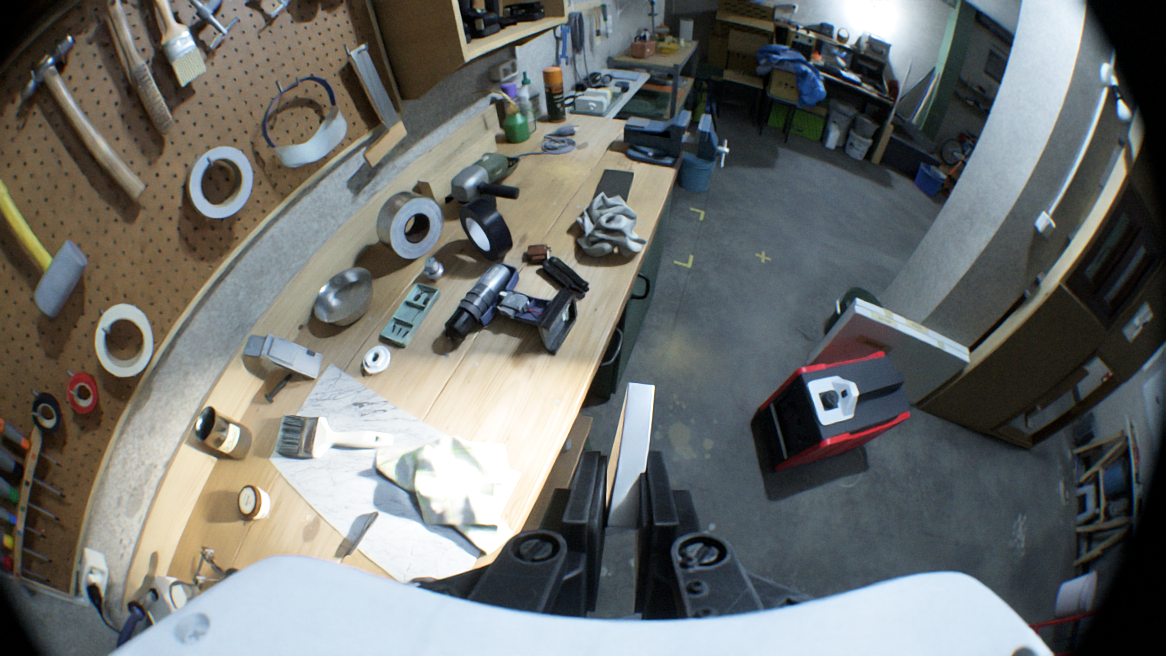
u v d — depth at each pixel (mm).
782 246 1905
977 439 951
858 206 2127
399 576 383
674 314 1686
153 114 216
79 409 172
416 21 534
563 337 585
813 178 2357
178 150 299
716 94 3249
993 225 536
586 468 87
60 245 134
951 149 2026
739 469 1217
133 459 298
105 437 233
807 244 1902
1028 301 500
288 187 536
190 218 364
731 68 2949
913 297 1058
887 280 1674
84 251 182
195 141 323
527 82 1035
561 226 770
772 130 2895
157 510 324
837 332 1185
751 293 1717
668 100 2076
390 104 644
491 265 718
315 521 429
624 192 817
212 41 260
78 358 187
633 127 880
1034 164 282
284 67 413
